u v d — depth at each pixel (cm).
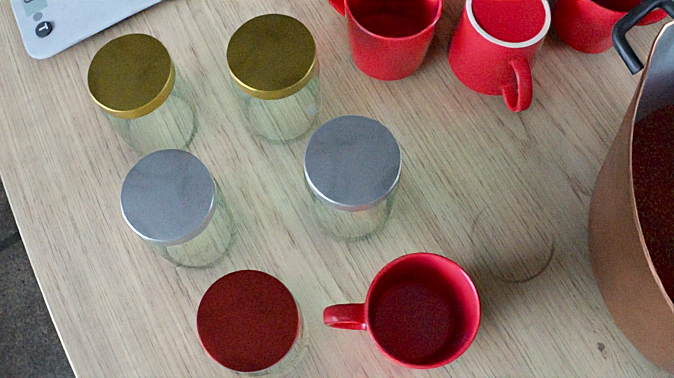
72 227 56.1
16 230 135.5
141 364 52.2
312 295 54.0
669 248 52.5
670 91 54.2
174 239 45.0
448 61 60.7
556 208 56.1
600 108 59.1
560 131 58.4
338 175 46.3
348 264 54.8
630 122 42.4
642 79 43.4
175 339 52.9
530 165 57.4
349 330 53.0
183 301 53.9
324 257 55.0
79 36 60.2
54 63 61.4
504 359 52.0
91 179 57.5
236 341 42.7
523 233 55.4
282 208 56.4
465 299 48.4
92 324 53.3
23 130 59.1
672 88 53.8
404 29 61.2
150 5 61.6
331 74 60.4
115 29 62.5
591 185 56.7
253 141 58.4
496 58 53.9
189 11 62.9
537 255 54.8
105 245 55.5
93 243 55.6
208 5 63.1
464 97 59.5
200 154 58.1
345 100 59.6
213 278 54.5
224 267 54.8
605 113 58.9
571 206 56.1
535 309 53.3
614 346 52.1
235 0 63.2
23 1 61.8
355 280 54.4
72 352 52.5
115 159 58.1
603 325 52.7
